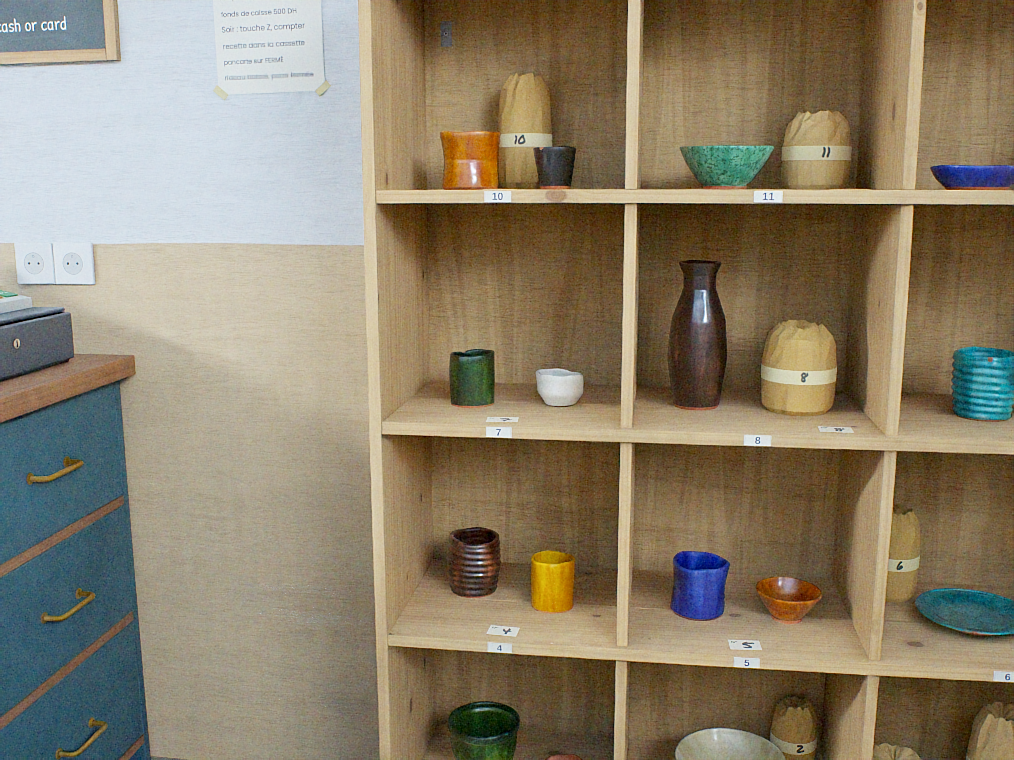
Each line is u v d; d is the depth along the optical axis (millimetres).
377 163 1517
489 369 1679
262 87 1866
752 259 1788
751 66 1728
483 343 1889
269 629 2077
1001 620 1661
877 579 1518
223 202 1920
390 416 1616
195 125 1900
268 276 1935
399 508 1705
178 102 1897
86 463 1865
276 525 2030
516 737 1849
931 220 1731
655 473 1887
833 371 1603
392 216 1612
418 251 1796
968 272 1738
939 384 1780
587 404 1704
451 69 1804
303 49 1842
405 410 1660
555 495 1923
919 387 1786
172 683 2136
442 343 1900
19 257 1995
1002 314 1742
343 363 1945
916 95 1384
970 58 1674
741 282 1798
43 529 1734
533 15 1765
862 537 1618
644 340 1843
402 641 1643
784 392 1603
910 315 1766
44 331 1803
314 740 2110
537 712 2014
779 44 1714
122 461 1994
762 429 1521
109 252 1974
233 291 1951
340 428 1971
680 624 1679
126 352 2008
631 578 1838
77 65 1913
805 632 1645
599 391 1811
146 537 2079
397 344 1665
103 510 1928
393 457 1657
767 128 1743
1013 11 1650
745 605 1754
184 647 2115
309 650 2072
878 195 1406
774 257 1782
